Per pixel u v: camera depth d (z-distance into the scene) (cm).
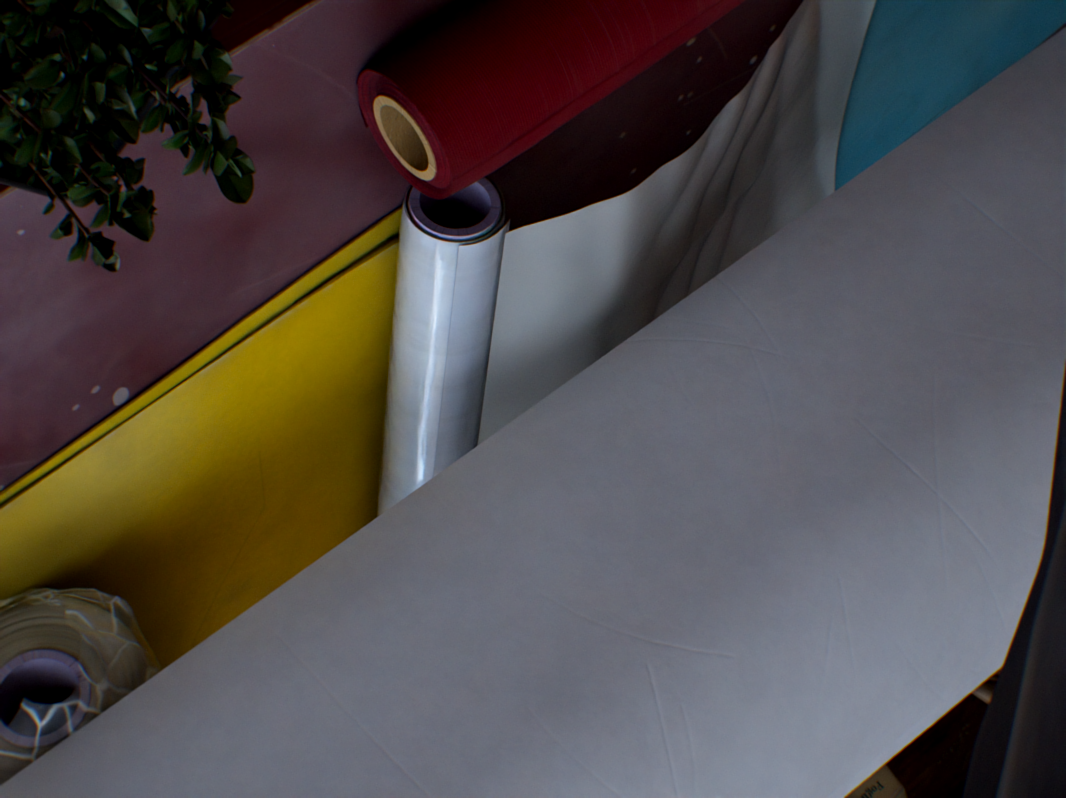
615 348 109.5
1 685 103.9
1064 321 109.5
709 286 111.2
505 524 104.0
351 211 104.5
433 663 100.6
